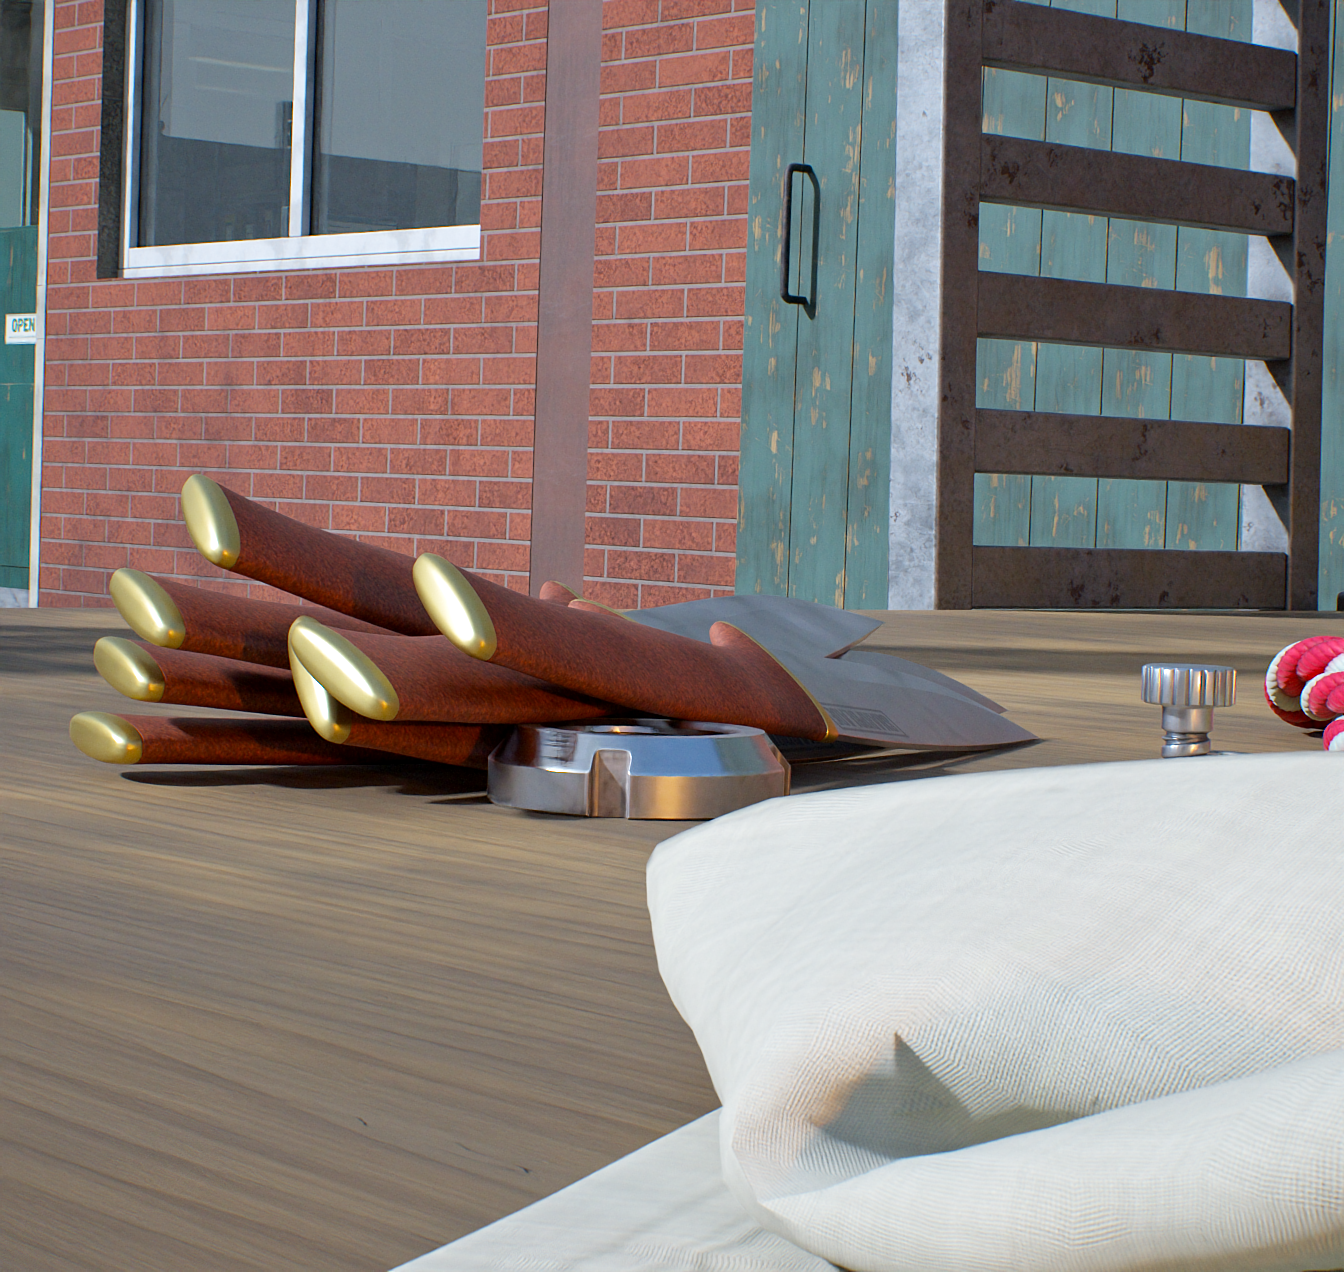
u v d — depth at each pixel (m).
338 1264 0.246
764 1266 0.241
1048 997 0.239
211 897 0.456
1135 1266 0.208
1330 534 4.934
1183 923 0.243
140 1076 0.319
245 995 0.371
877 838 0.285
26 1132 0.290
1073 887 0.250
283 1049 0.337
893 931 0.251
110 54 7.980
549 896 0.470
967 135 1.729
